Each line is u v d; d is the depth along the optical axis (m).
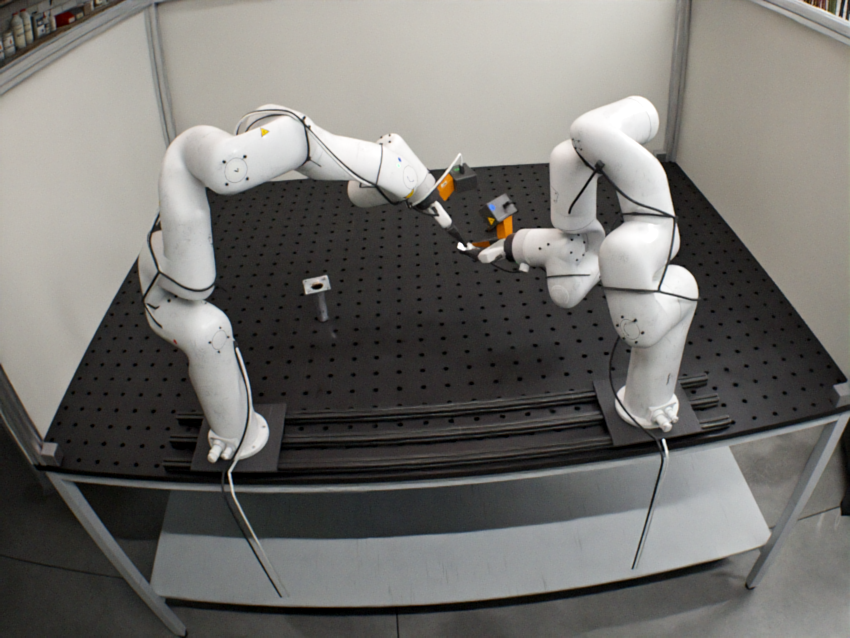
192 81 1.918
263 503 1.685
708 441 1.188
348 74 2.010
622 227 1.010
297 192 2.071
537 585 1.504
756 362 1.369
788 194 1.545
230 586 1.414
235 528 1.590
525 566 1.558
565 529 1.668
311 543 1.581
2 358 0.946
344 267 1.689
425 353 1.399
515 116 2.176
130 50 1.652
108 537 1.170
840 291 1.332
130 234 1.662
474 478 1.146
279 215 1.933
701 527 1.653
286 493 1.722
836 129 1.307
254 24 1.869
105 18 1.398
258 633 1.493
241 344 1.394
